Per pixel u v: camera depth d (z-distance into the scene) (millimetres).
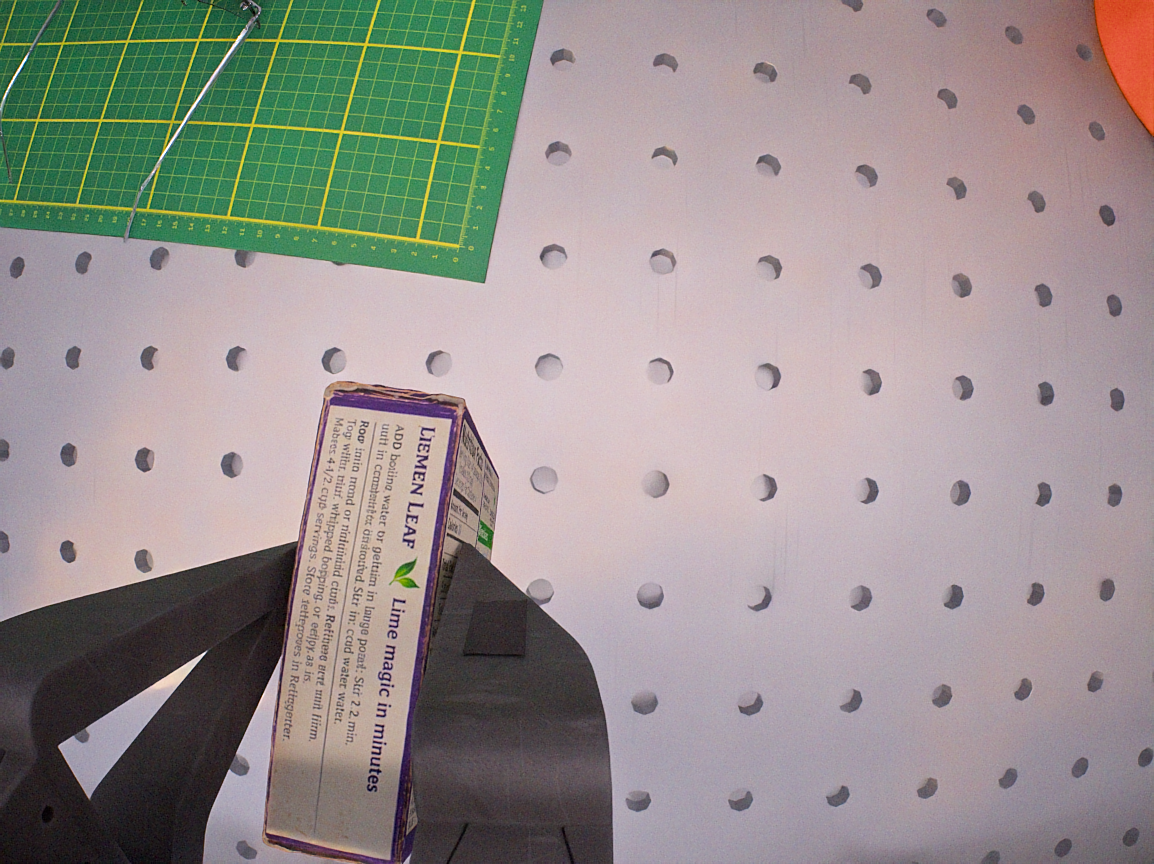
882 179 336
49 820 68
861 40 337
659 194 337
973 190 335
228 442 337
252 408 337
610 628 334
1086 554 332
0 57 339
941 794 331
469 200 334
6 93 314
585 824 66
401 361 337
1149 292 334
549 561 334
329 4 337
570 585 334
